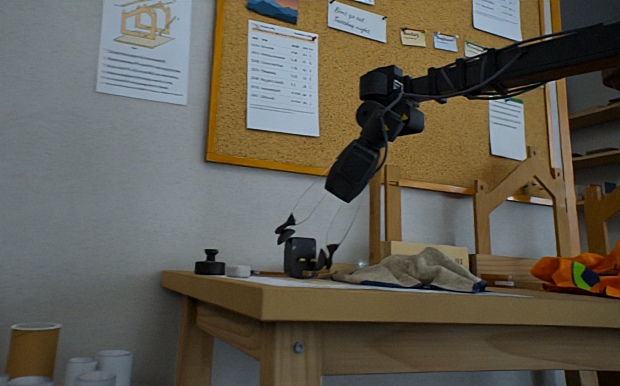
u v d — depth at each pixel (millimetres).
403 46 1447
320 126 1286
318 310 539
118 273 1036
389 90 784
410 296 589
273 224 1195
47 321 971
